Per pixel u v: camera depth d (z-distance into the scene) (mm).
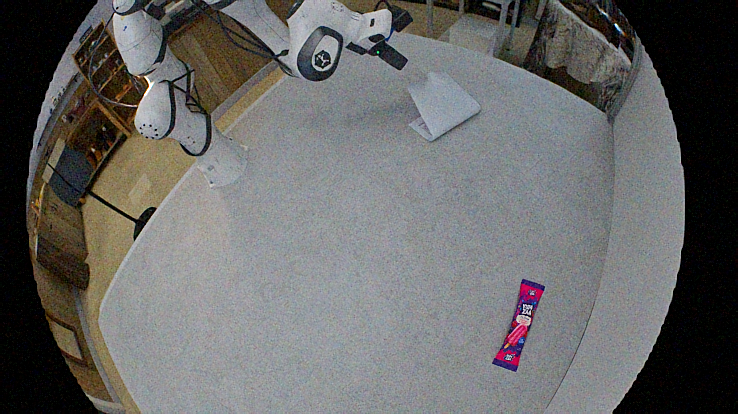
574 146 603
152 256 676
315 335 507
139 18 266
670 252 165
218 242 655
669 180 209
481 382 401
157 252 679
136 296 617
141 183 1951
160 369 496
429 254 549
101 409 585
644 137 356
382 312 509
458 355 439
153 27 313
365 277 550
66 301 1193
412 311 499
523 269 490
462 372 420
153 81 440
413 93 655
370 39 431
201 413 433
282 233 634
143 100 405
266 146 791
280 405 439
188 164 1897
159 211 764
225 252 637
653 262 228
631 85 429
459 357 436
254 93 2176
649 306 188
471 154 649
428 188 624
